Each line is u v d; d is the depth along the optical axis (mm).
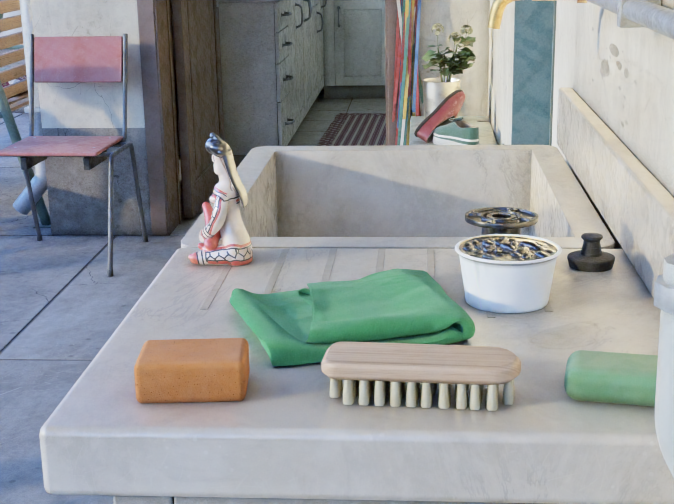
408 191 2001
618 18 1259
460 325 1059
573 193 1638
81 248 4573
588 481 872
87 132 4653
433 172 1988
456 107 3951
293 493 893
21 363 3363
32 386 3190
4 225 4958
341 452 880
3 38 5281
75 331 3624
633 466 866
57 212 4755
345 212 2019
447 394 911
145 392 929
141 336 1092
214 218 1288
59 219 4763
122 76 4470
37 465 2716
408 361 912
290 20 6241
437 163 1984
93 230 4765
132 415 913
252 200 1731
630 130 1431
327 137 6845
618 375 906
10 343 3537
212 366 924
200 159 5168
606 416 895
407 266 1300
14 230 4871
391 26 4442
